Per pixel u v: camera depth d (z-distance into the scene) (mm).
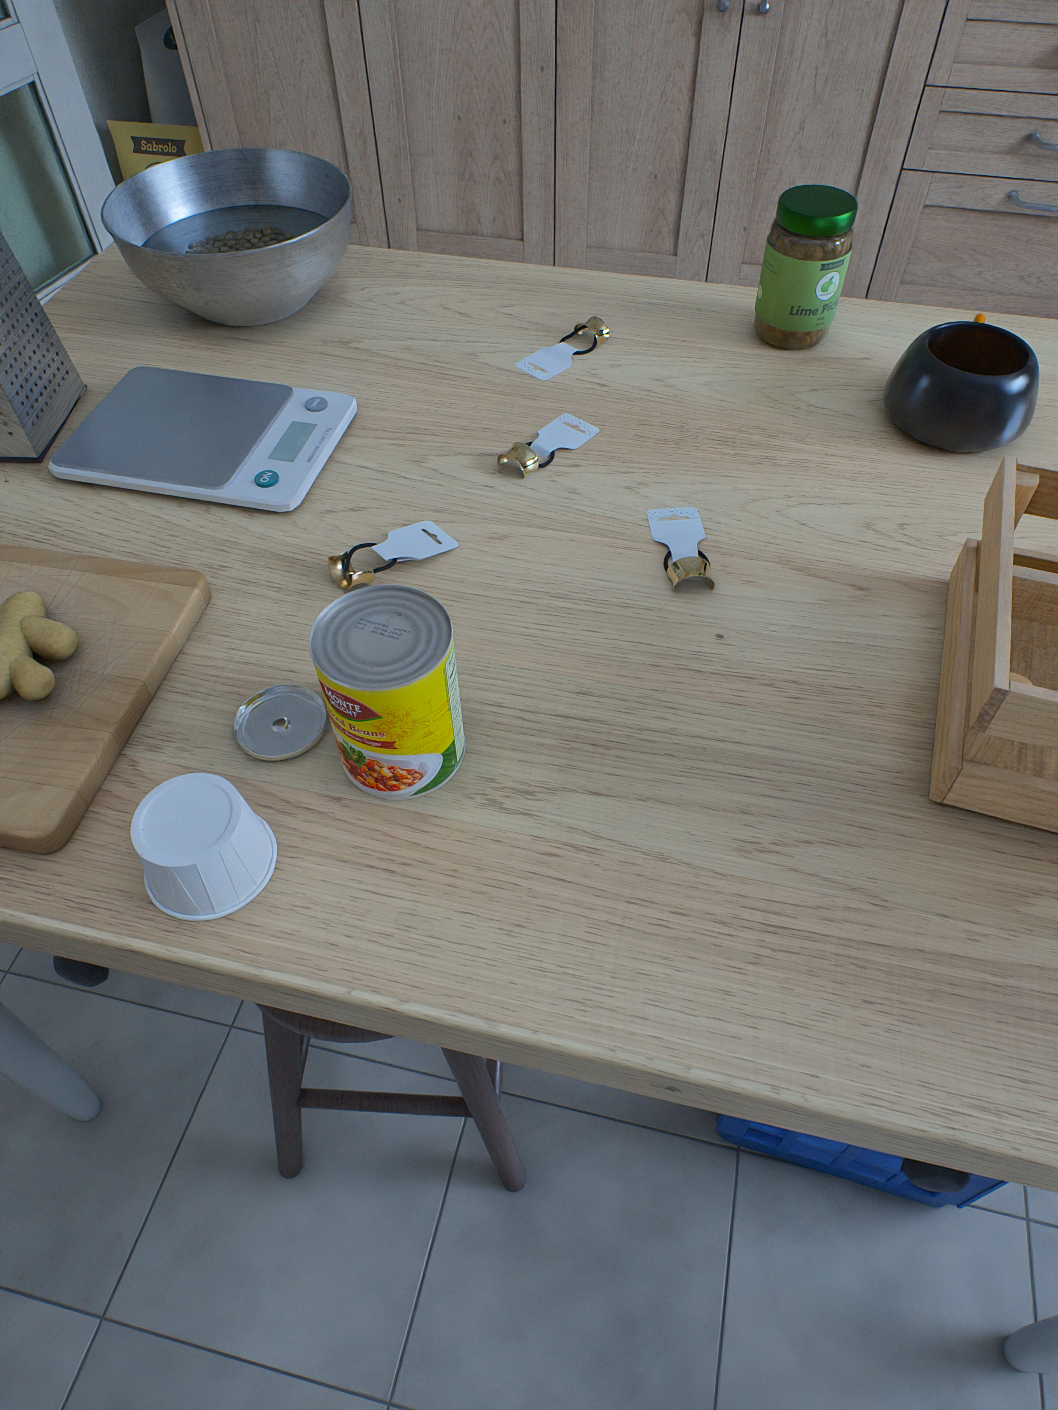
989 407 719
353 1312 1025
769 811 544
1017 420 732
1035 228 1878
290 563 680
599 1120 1148
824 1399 973
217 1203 1093
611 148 1946
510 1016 469
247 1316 1023
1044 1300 1027
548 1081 1178
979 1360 993
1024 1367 962
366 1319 1021
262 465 731
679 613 645
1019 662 598
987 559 553
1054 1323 893
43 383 760
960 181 1839
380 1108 979
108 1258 1059
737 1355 998
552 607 650
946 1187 500
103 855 529
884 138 1813
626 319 892
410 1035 494
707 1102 466
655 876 518
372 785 543
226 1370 993
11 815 522
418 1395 978
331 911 506
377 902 509
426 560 681
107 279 949
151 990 1256
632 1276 1044
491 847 530
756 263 2056
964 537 692
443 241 2173
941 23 1675
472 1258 1056
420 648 491
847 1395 975
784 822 539
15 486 739
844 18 1692
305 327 887
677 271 2101
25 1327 1018
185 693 603
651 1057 456
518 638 632
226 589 664
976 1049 457
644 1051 457
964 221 1898
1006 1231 1069
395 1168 1116
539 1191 1099
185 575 644
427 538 690
